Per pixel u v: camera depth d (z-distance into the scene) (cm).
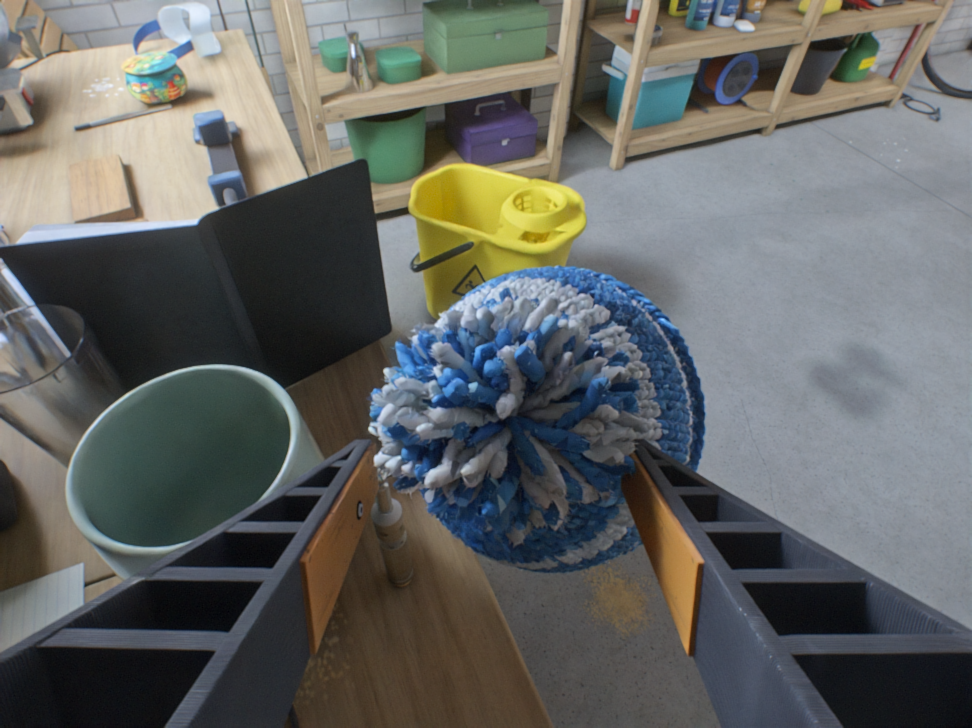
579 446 10.7
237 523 9.5
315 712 38.4
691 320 193.6
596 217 233.1
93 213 73.5
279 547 9.3
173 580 7.9
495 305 12.5
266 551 9.4
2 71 94.2
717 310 197.2
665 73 243.8
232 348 49.2
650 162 263.7
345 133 242.5
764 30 241.5
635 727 114.2
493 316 11.5
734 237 225.9
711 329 190.9
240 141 90.3
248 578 8.0
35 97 100.0
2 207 77.3
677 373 16.8
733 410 168.3
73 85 103.5
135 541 39.4
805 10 254.2
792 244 223.7
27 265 39.9
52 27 165.3
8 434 52.8
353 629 42.1
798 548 8.7
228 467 46.6
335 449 52.5
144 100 95.8
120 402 35.5
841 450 159.6
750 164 264.6
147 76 93.4
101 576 44.3
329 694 39.2
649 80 243.0
